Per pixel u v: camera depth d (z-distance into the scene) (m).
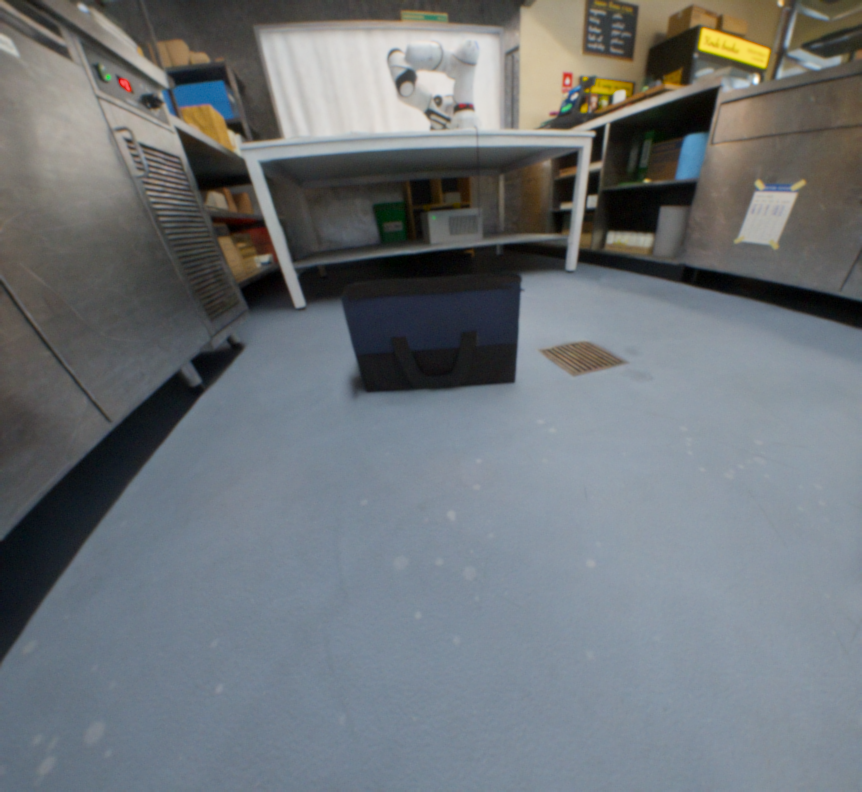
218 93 1.835
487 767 0.219
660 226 1.599
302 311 1.596
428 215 1.889
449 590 0.344
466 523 0.420
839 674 0.231
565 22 2.443
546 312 1.231
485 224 3.283
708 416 0.575
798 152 0.907
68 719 0.242
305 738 0.240
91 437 0.421
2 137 0.328
